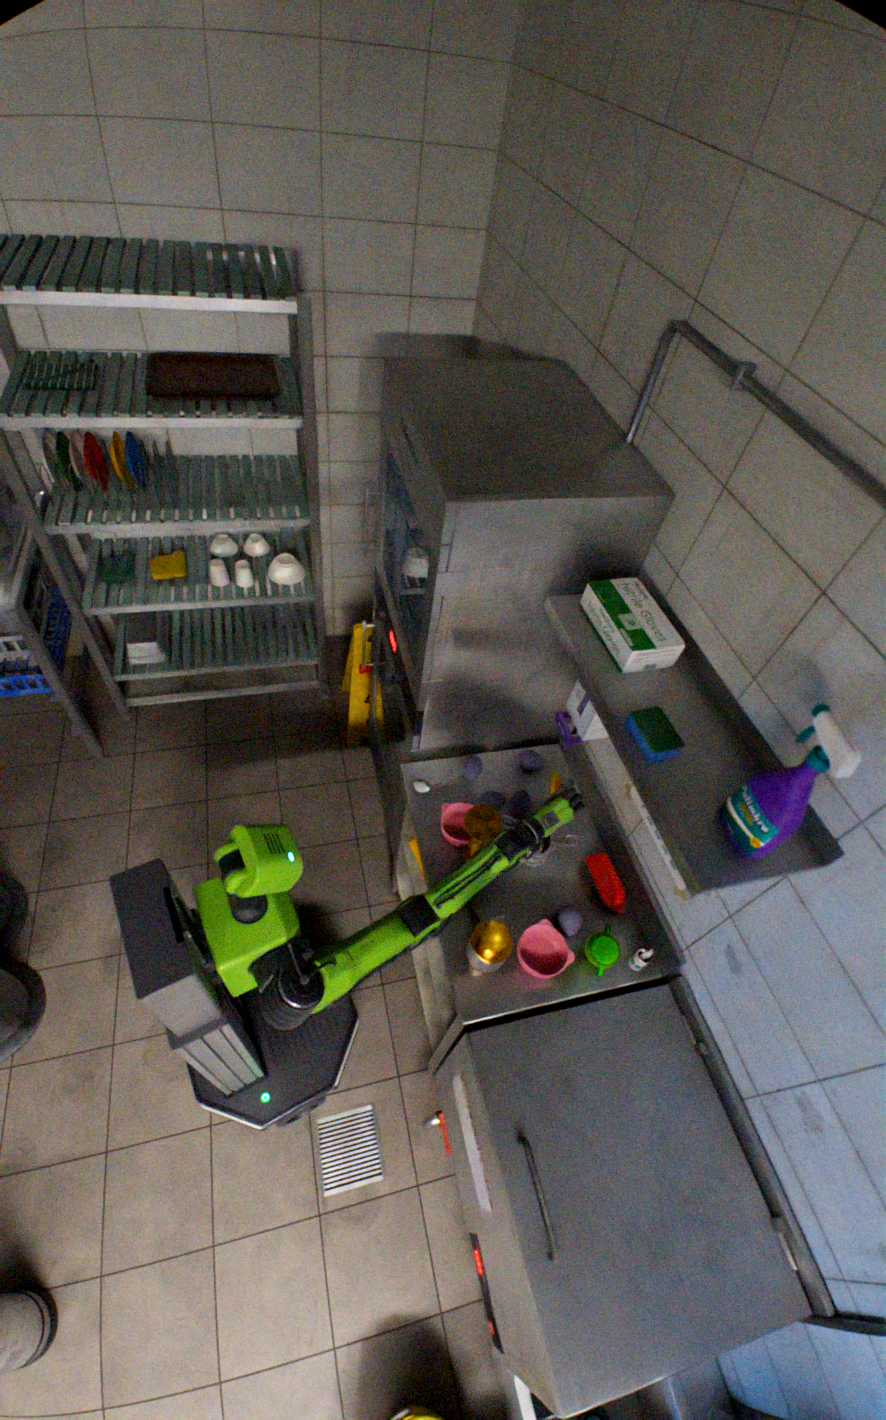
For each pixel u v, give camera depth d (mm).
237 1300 1656
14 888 2248
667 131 1139
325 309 2082
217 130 1673
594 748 1701
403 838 2007
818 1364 1117
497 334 2021
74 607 2258
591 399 1472
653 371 1233
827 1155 1062
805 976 1065
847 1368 1043
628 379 1355
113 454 2018
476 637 1428
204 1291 1659
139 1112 1893
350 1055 2057
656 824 1027
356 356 2221
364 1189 1841
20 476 1858
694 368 1152
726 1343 1054
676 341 1191
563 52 1435
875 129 762
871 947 932
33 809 2470
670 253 1178
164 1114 1897
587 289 1472
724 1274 1116
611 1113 1259
